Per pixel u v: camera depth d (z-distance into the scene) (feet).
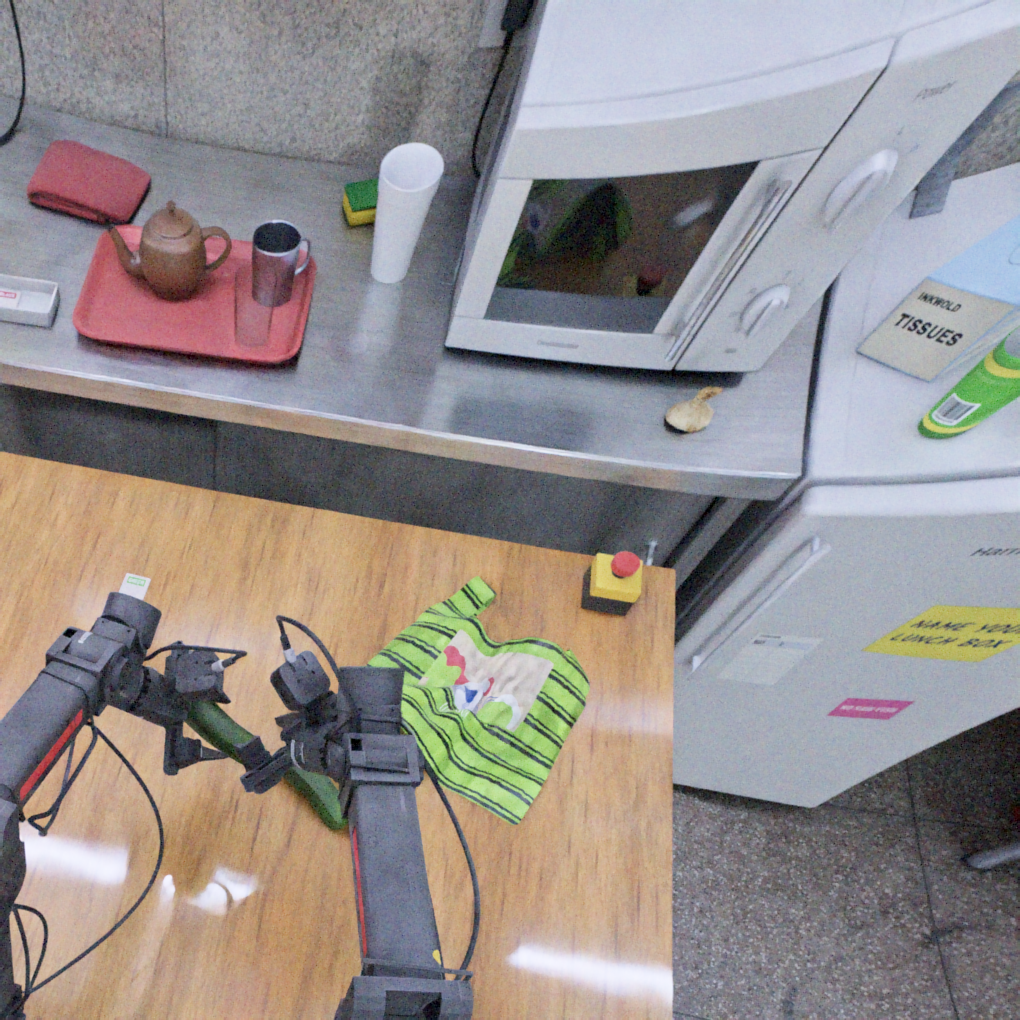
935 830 6.614
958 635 4.856
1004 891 6.423
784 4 3.739
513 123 3.809
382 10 4.698
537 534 4.940
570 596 4.392
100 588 4.402
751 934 6.263
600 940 3.632
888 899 6.386
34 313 4.502
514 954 3.604
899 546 4.404
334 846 3.805
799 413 4.269
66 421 4.872
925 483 4.346
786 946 6.228
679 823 6.630
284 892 3.712
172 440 4.822
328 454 4.756
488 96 4.769
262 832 3.832
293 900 3.697
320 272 4.755
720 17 3.761
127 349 4.499
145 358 4.472
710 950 6.210
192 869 3.755
